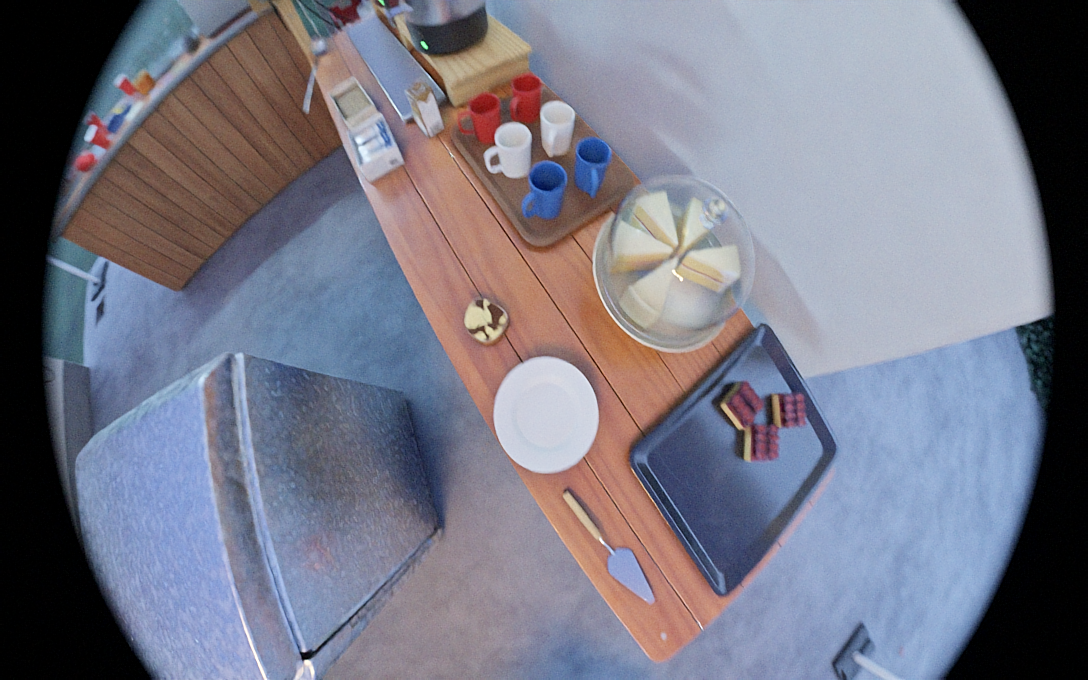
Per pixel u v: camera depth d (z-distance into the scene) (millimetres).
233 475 384
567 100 1107
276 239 1510
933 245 338
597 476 550
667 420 554
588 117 1069
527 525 1206
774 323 830
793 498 531
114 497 295
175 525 305
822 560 1142
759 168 616
